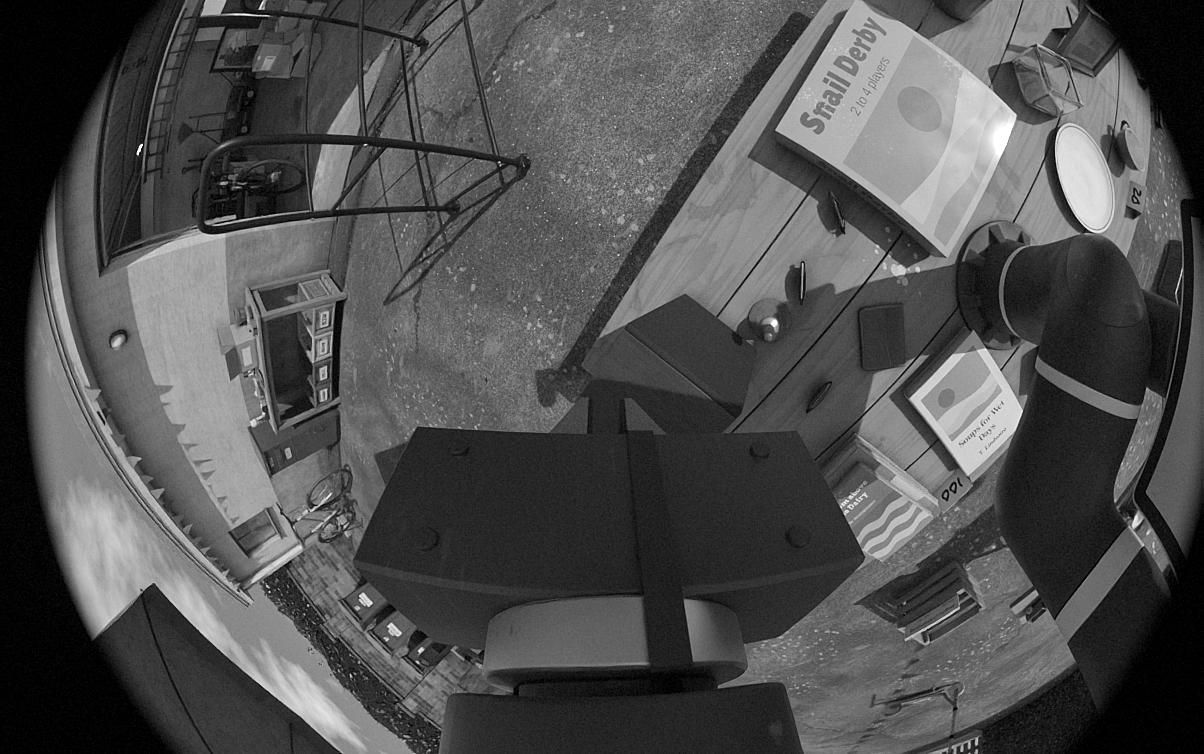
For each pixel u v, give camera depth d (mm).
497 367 1831
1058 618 80
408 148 851
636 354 378
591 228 1389
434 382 2109
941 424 434
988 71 227
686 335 432
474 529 74
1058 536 116
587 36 1098
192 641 383
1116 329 79
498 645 59
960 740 1268
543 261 1523
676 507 84
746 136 462
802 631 1611
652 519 79
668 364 368
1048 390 152
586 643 53
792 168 453
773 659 1779
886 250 433
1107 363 89
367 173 1851
